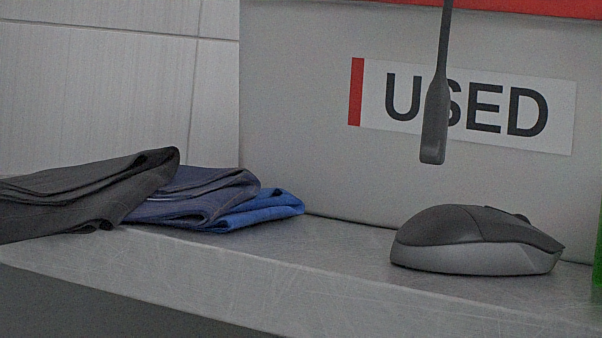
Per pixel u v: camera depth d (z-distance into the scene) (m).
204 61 1.145
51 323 0.974
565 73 0.756
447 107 0.650
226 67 1.172
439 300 0.619
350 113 0.847
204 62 1.145
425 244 0.680
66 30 0.998
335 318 0.653
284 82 0.876
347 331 0.649
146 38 1.077
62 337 0.986
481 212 0.698
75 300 0.993
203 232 0.747
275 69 0.879
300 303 0.666
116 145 1.065
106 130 1.052
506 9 0.762
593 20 0.736
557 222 0.768
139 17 1.066
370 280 0.642
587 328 0.575
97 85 1.036
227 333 1.165
